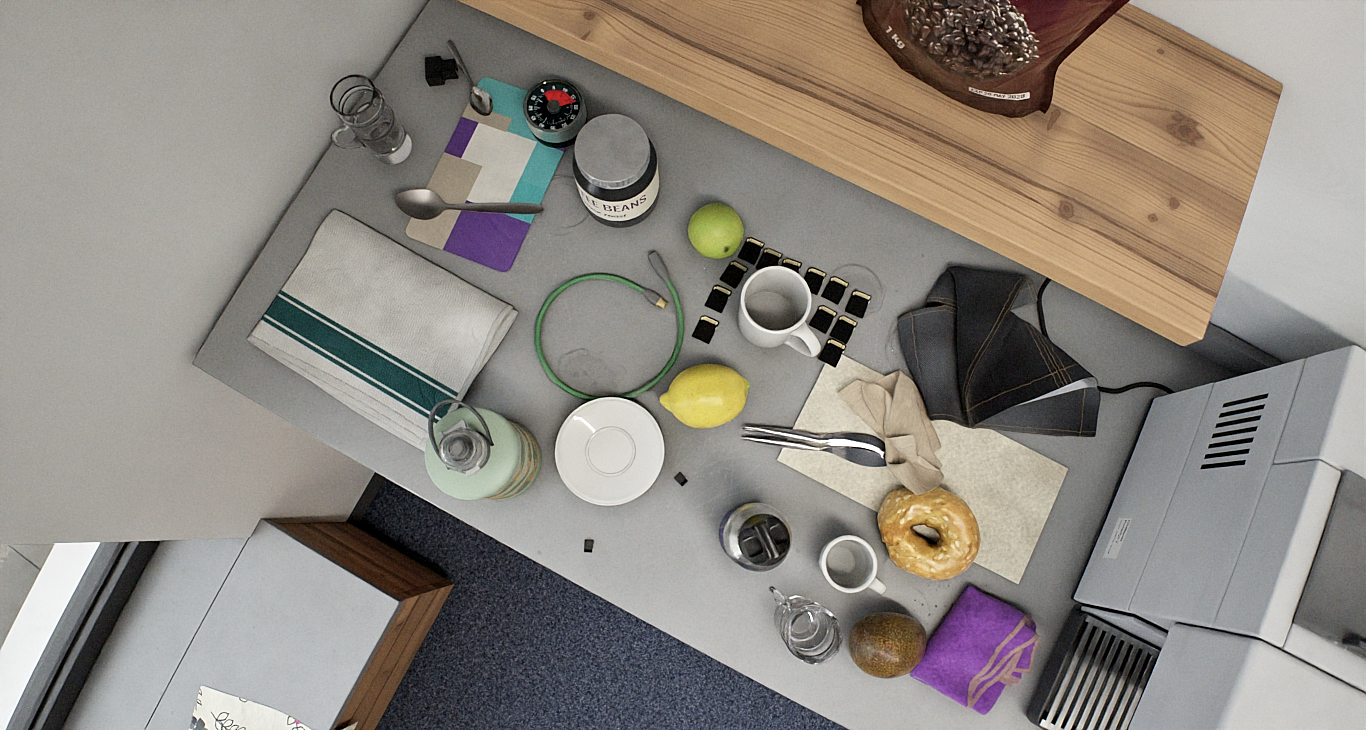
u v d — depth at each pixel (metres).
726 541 0.799
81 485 0.902
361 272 0.981
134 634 1.331
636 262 0.996
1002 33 0.452
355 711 1.452
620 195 0.907
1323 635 0.576
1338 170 0.599
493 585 1.801
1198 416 0.821
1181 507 0.770
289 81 0.929
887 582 0.914
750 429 0.943
